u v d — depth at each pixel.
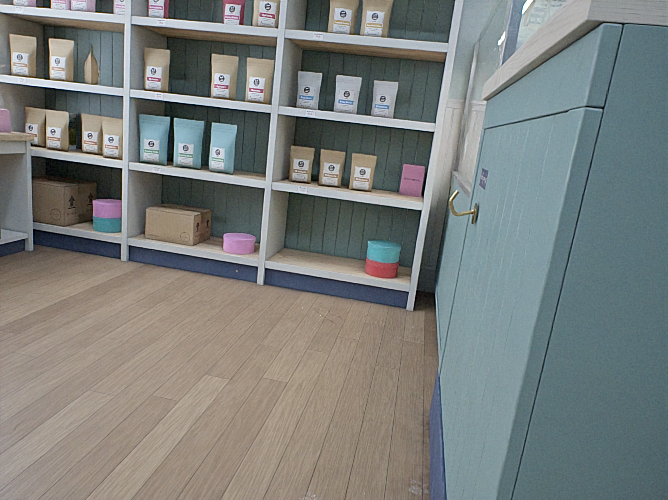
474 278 0.981
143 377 1.442
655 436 0.486
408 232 2.524
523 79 0.758
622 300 0.464
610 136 0.437
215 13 2.474
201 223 2.529
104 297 2.003
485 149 1.133
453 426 0.949
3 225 2.475
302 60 2.443
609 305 0.468
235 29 2.155
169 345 1.658
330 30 2.145
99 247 2.531
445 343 1.333
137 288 2.146
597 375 0.484
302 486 1.081
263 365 1.598
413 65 2.351
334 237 2.603
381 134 2.446
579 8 0.446
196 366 1.541
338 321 2.043
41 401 1.272
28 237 2.462
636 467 0.496
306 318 2.034
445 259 2.016
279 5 2.176
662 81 0.421
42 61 2.693
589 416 0.494
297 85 2.440
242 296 2.200
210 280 2.363
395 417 1.390
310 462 1.161
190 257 2.446
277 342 1.779
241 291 2.262
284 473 1.114
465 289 1.096
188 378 1.466
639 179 0.440
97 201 2.540
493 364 0.667
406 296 2.281
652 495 0.499
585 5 0.428
